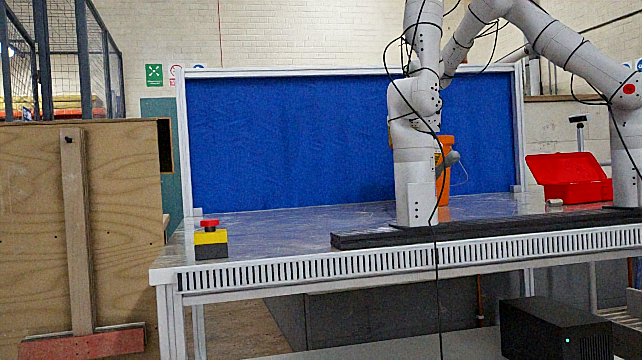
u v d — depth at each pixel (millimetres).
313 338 2458
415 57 6899
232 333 3390
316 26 6564
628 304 2432
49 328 2069
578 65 1282
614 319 2405
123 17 5994
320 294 2468
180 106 2223
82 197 1991
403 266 1060
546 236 1127
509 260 1166
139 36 6037
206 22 6226
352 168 2424
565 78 5280
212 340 3270
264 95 2358
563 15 5252
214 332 3435
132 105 6017
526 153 2747
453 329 2640
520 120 2562
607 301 2874
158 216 2172
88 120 2102
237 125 2319
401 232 1103
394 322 2560
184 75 2218
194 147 2281
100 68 5932
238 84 2322
